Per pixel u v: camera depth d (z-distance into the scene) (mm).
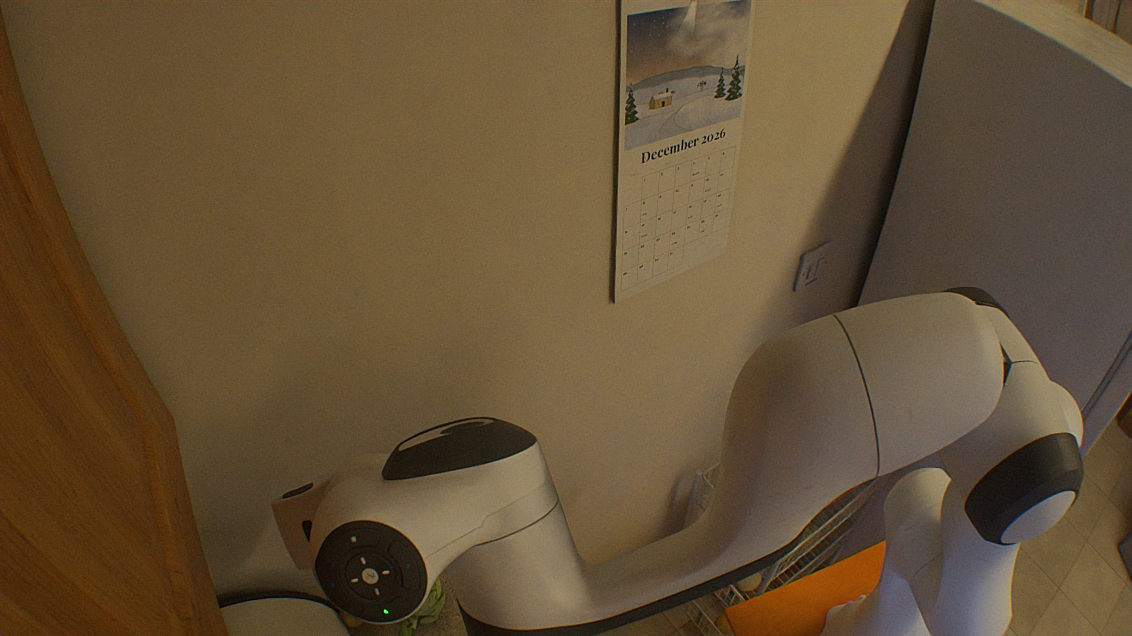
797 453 360
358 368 724
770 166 936
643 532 1492
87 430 328
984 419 355
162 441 509
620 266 866
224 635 418
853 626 787
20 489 205
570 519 1237
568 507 1202
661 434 1235
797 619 933
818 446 355
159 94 422
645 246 871
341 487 417
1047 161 800
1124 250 716
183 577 396
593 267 849
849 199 1134
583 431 1070
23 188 317
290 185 548
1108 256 749
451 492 395
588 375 984
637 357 1030
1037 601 1699
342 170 572
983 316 349
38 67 333
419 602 364
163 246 500
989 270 991
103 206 440
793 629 921
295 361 665
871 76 950
